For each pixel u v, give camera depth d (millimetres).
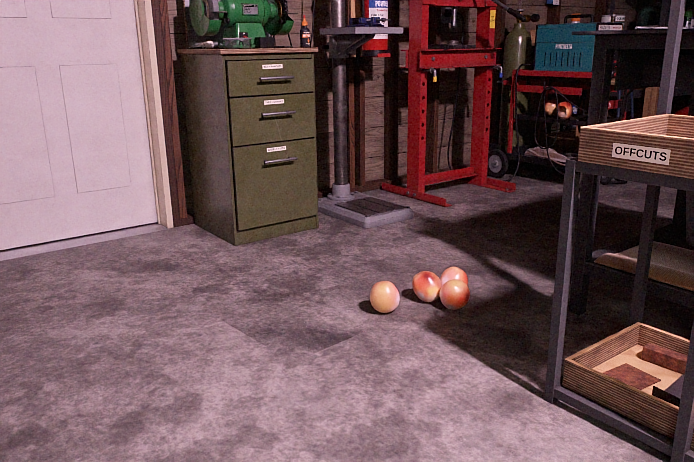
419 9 3288
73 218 2904
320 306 2144
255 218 2808
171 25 2954
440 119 4161
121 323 2034
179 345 1879
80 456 1376
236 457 1366
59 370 1744
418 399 1577
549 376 1538
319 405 1557
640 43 1656
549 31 3695
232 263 2578
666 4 4494
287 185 2871
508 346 1844
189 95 2897
